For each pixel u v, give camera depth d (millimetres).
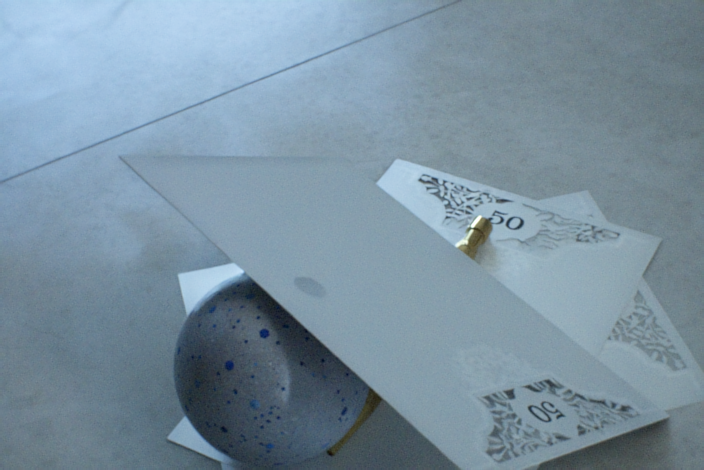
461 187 559
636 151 573
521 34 649
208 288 517
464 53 638
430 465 444
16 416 470
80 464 452
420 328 432
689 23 650
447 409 390
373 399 458
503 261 521
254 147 587
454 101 608
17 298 518
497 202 550
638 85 611
